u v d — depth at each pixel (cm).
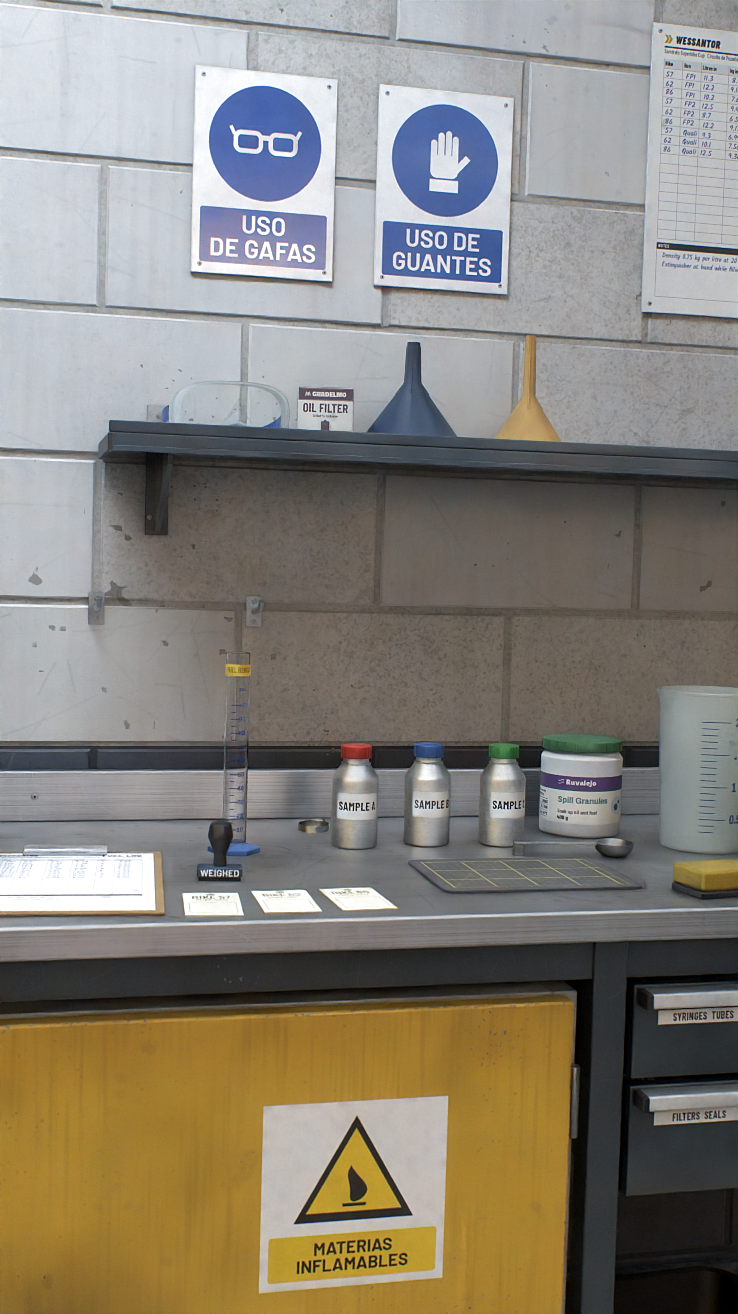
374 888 170.1
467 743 223.0
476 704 222.6
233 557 212.8
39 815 205.9
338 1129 158.7
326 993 163.3
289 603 215.4
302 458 193.7
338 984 159.6
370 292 214.7
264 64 209.1
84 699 209.2
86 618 208.6
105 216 205.8
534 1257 165.0
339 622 216.9
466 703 222.2
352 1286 160.3
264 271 210.5
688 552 228.8
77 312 205.8
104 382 206.9
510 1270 164.4
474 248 217.3
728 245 226.4
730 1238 238.6
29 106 202.3
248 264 210.0
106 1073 152.6
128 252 206.6
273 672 215.2
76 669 208.7
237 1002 159.0
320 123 211.0
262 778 212.7
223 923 152.7
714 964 169.7
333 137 211.5
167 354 208.7
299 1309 159.1
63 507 206.8
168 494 209.7
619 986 166.6
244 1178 156.7
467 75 215.8
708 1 223.6
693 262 225.3
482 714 222.9
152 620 210.7
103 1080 152.6
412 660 219.8
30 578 206.4
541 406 212.2
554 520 223.5
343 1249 159.7
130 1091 153.3
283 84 209.4
